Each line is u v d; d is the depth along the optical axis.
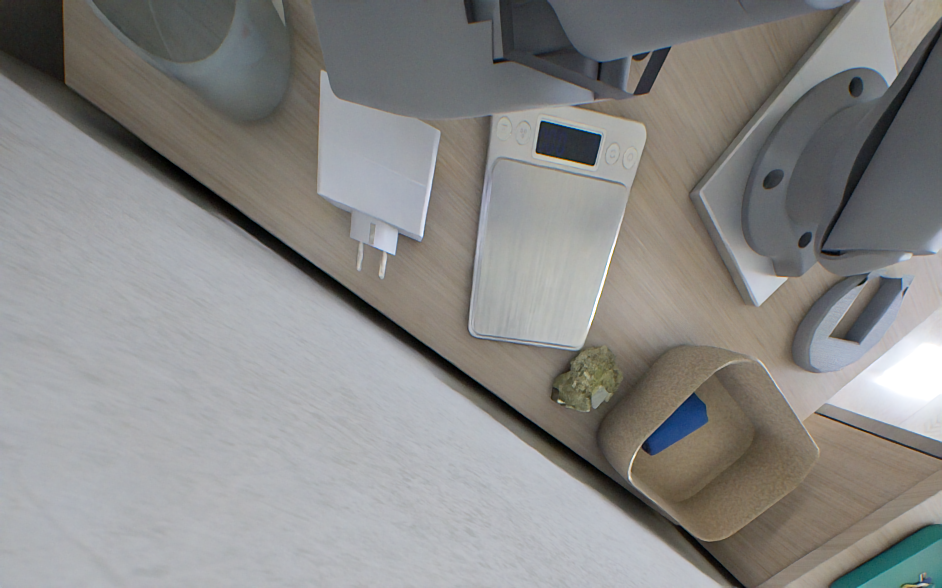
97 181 0.180
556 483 0.312
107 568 0.057
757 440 0.464
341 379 0.182
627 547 0.295
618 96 0.140
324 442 0.126
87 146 0.213
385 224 0.269
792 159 0.279
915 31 0.769
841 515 0.451
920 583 0.484
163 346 0.110
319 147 0.227
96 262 0.123
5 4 0.249
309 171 0.282
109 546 0.059
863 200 0.238
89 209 0.150
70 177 0.163
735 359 0.319
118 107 0.252
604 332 0.379
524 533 0.178
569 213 0.298
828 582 0.472
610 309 0.365
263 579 0.072
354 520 0.104
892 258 0.244
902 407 1.368
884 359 1.237
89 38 0.233
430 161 0.236
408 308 0.347
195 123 0.260
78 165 0.181
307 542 0.087
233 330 0.148
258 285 0.214
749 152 0.288
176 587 0.061
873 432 0.456
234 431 0.101
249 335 0.154
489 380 0.398
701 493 0.513
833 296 0.365
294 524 0.088
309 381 0.157
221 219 0.283
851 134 0.245
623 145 0.281
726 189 0.301
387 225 0.270
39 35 0.275
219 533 0.074
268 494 0.091
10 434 0.063
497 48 0.133
